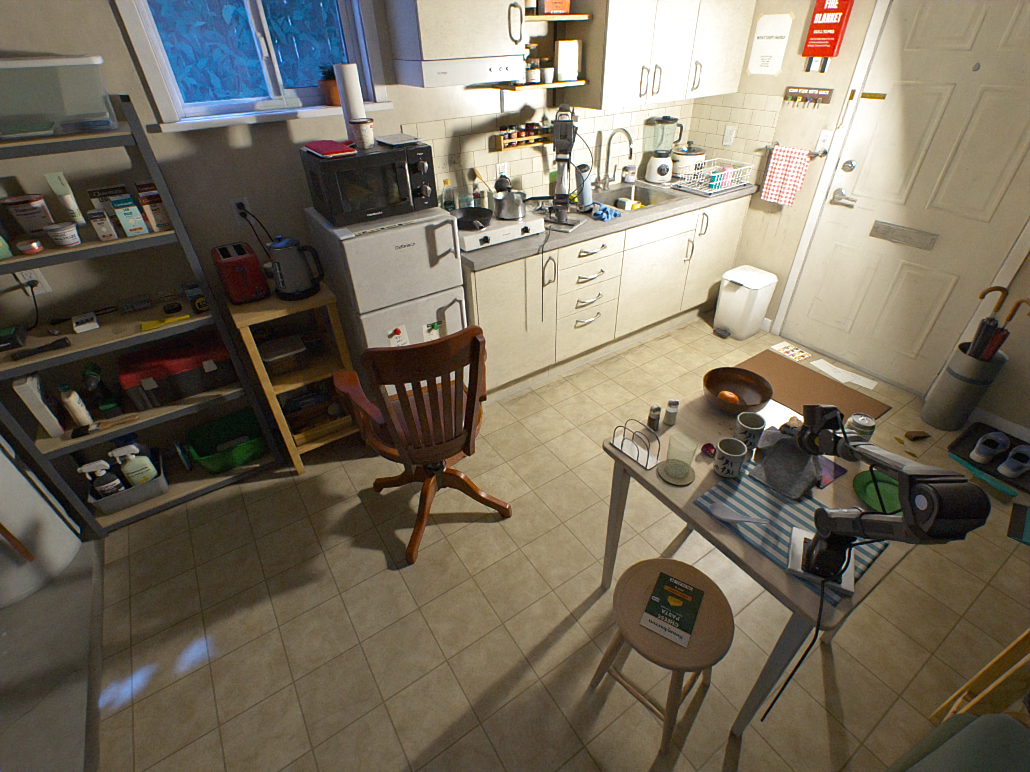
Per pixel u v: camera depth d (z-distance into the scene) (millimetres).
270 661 1695
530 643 1721
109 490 2133
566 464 2423
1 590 1848
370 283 1998
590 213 2729
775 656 1206
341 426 2456
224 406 2506
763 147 3005
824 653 1666
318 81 2075
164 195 1691
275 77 2047
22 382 1799
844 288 2900
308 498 2291
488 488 2310
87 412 1970
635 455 1412
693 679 1445
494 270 2327
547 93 2672
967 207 2321
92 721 1558
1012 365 2384
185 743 1504
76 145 1515
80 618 1842
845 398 2775
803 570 1085
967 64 2159
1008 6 2004
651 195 3114
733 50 2842
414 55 2004
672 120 2993
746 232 3297
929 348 2648
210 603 1877
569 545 2043
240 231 2172
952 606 1786
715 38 2727
